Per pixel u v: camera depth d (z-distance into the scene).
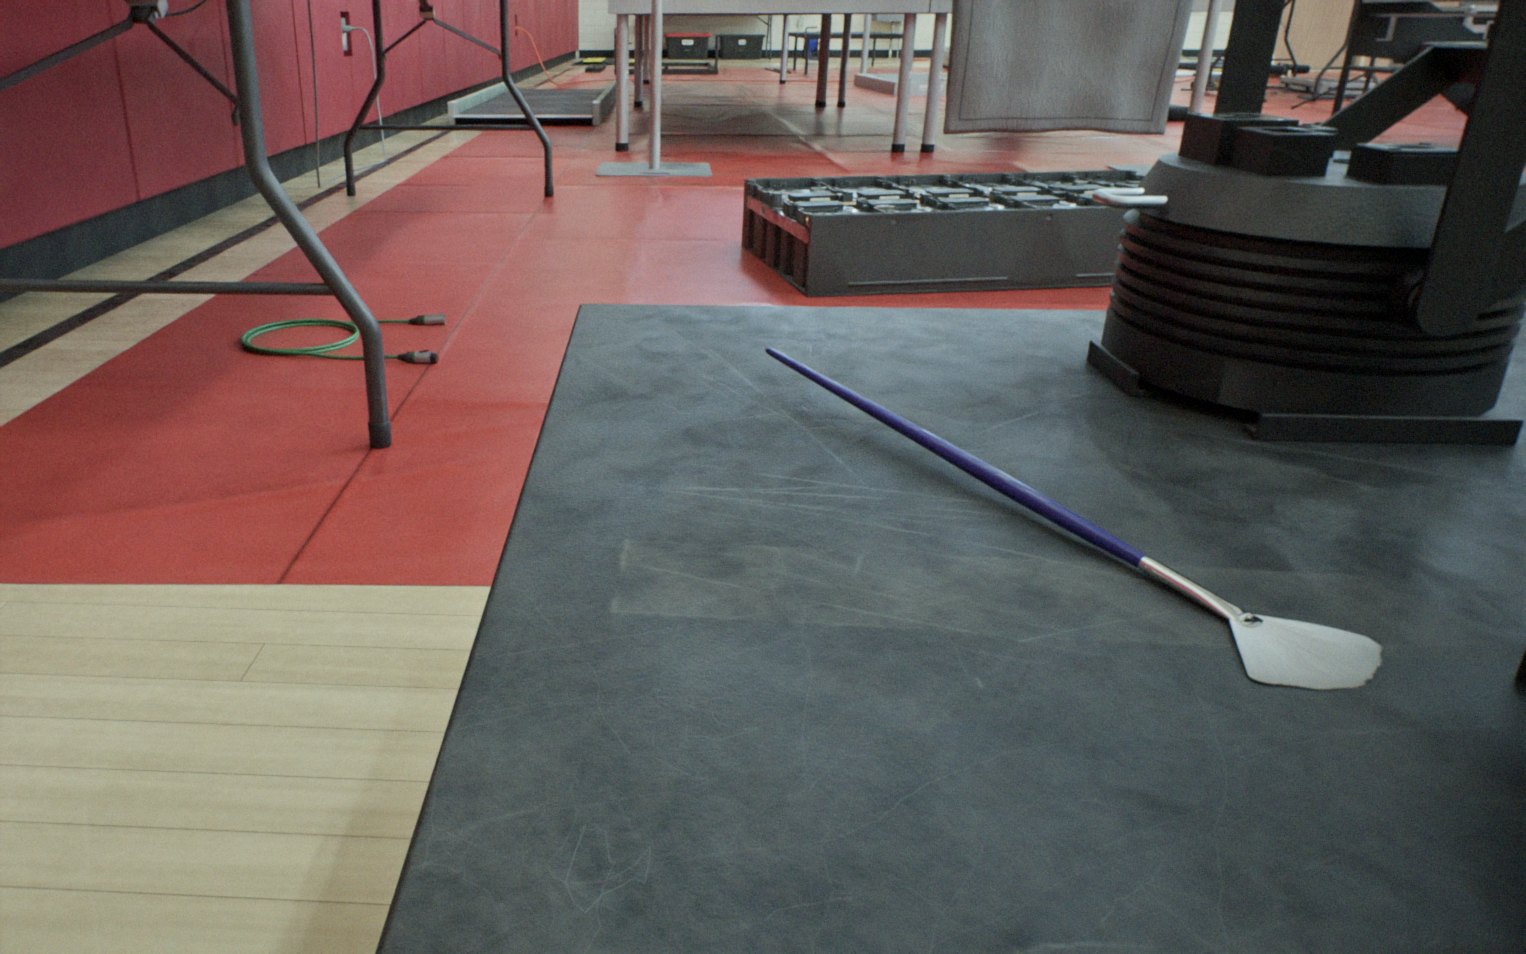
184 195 2.827
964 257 2.093
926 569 0.366
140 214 2.593
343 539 1.118
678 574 0.363
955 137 4.835
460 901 0.229
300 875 0.680
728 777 0.266
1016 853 0.242
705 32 14.324
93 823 0.725
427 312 1.981
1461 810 0.254
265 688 0.871
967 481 0.435
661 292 2.121
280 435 1.397
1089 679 0.305
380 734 0.814
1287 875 0.235
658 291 2.129
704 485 0.432
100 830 0.718
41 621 0.968
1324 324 0.464
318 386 1.583
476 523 1.153
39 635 0.946
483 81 7.075
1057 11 3.521
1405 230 0.445
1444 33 4.464
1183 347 0.506
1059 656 0.316
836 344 0.618
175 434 1.401
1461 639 0.324
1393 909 0.226
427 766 0.779
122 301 2.065
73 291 1.309
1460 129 5.104
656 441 0.477
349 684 0.876
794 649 0.320
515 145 4.577
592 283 2.194
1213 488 0.428
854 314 0.680
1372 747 0.276
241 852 0.699
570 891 0.231
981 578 0.360
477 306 2.021
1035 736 0.281
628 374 0.567
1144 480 0.436
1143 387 0.536
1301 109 6.224
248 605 0.994
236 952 0.624
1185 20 3.506
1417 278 0.442
